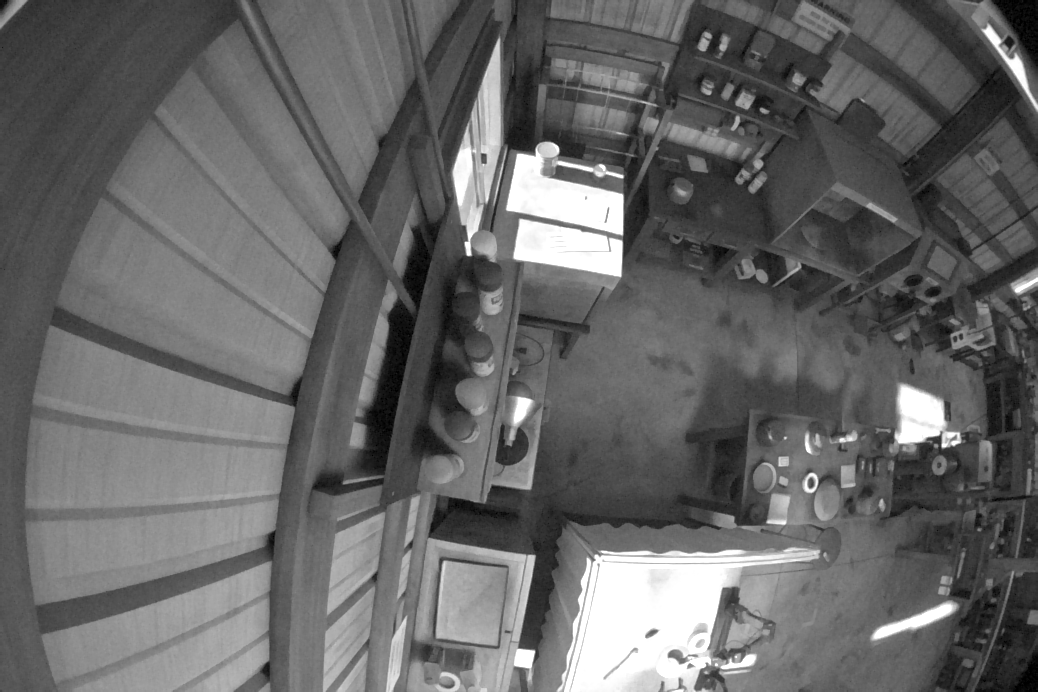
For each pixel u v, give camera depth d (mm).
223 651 299
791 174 1799
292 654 408
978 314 2059
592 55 1740
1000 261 1515
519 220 1591
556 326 2168
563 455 2674
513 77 2032
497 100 1386
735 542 1410
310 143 320
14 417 87
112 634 149
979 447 1362
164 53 130
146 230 204
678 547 1337
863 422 2667
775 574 2380
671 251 2800
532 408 1427
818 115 1519
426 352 872
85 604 137
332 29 344
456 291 1092
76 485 151
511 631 1401
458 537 1615
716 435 2229
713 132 2028
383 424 953
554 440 2701
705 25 1308
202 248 274
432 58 673
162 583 240
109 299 191
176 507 267
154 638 198
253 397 393
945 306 2171
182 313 265
